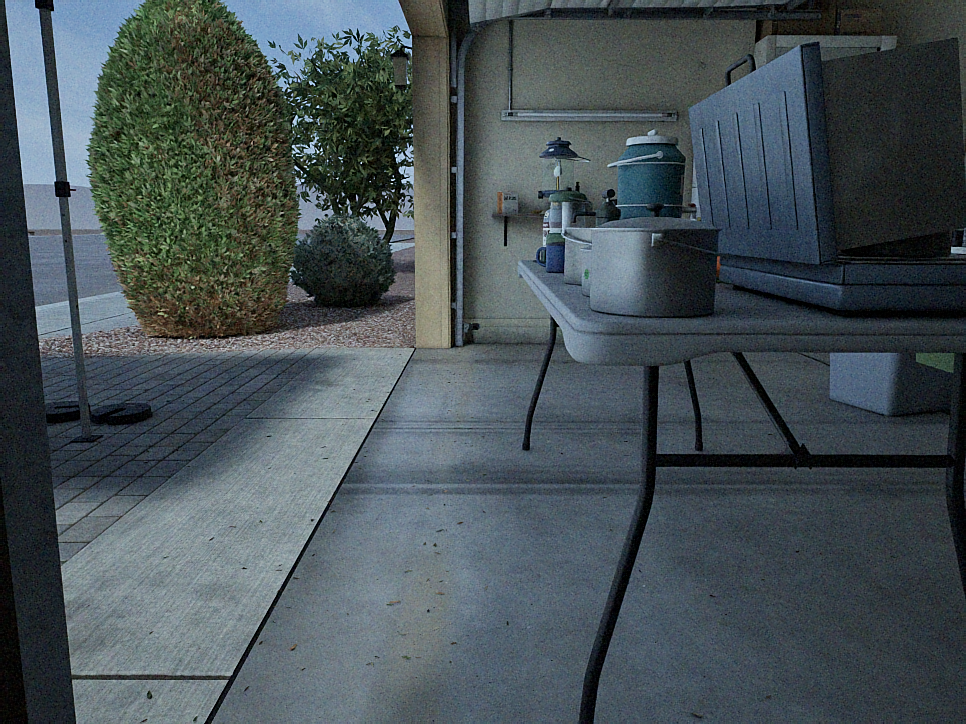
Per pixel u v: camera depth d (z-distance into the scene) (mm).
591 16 4853
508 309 5407
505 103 5144
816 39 4849
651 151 2437
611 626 1169
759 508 2263
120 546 1984
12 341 215
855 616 1639
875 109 998
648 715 1306
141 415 3245
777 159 1105
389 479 2511
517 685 1390
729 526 2127
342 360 4708
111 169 5112
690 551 1963
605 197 1884
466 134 5183
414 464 2669
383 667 1445
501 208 5070
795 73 998
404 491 2399
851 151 1007
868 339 999
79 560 1900
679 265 1032
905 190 1019
